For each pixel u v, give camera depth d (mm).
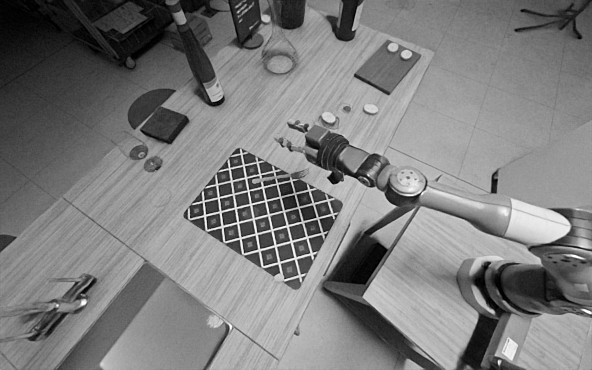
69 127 1982
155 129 769
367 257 1289
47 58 2348
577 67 2275
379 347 1321
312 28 1040
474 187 1738
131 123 1178
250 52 973
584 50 2380
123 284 598
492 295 496
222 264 618
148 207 686
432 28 2537
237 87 889
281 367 1283
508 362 409
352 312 1395
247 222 663
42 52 2386
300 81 902
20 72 2264
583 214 258
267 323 561
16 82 2207
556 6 2704
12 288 595
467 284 549
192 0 2577
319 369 1279
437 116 2023
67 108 2070
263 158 756
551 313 418
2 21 2607
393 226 1614
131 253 631
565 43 2427
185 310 719
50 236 651
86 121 2008
